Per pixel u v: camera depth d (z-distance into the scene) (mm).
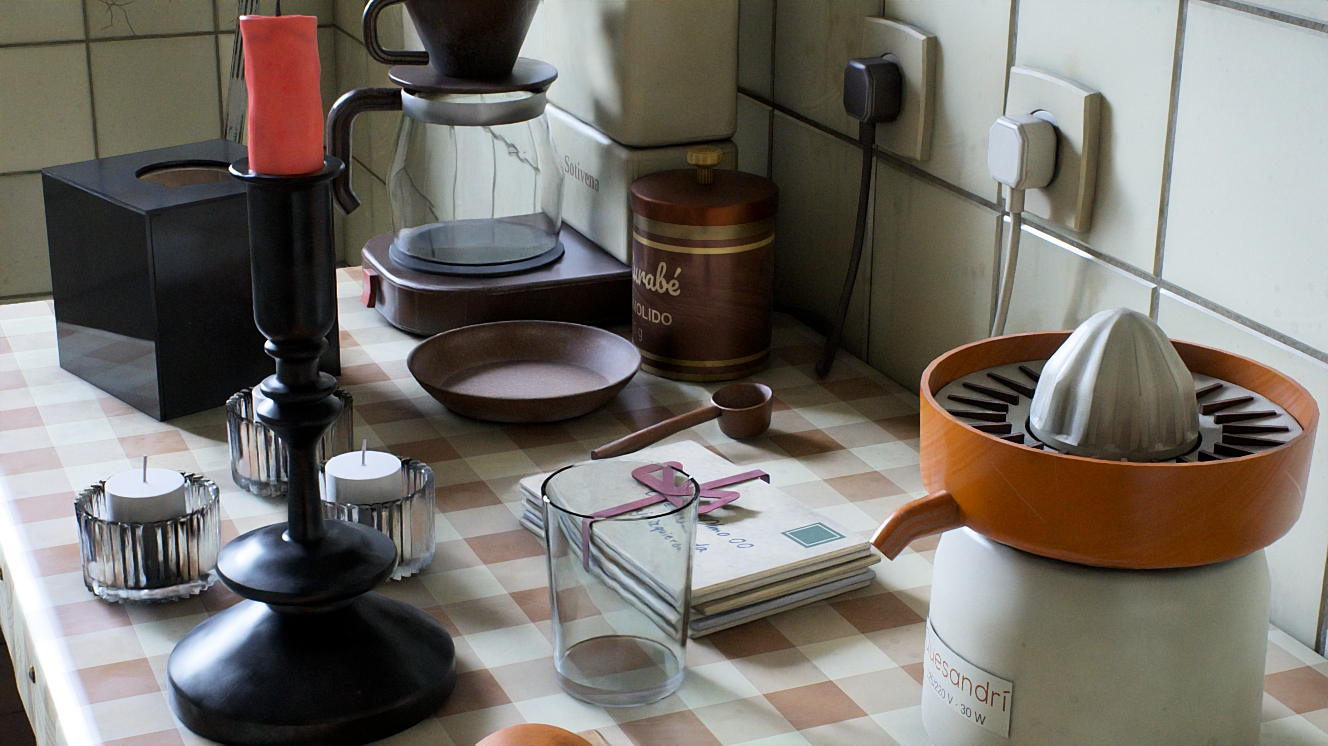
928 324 1315
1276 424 869
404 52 1405
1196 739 847
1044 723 847
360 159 2523
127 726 929
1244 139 1014
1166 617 828
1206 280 1054
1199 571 832
